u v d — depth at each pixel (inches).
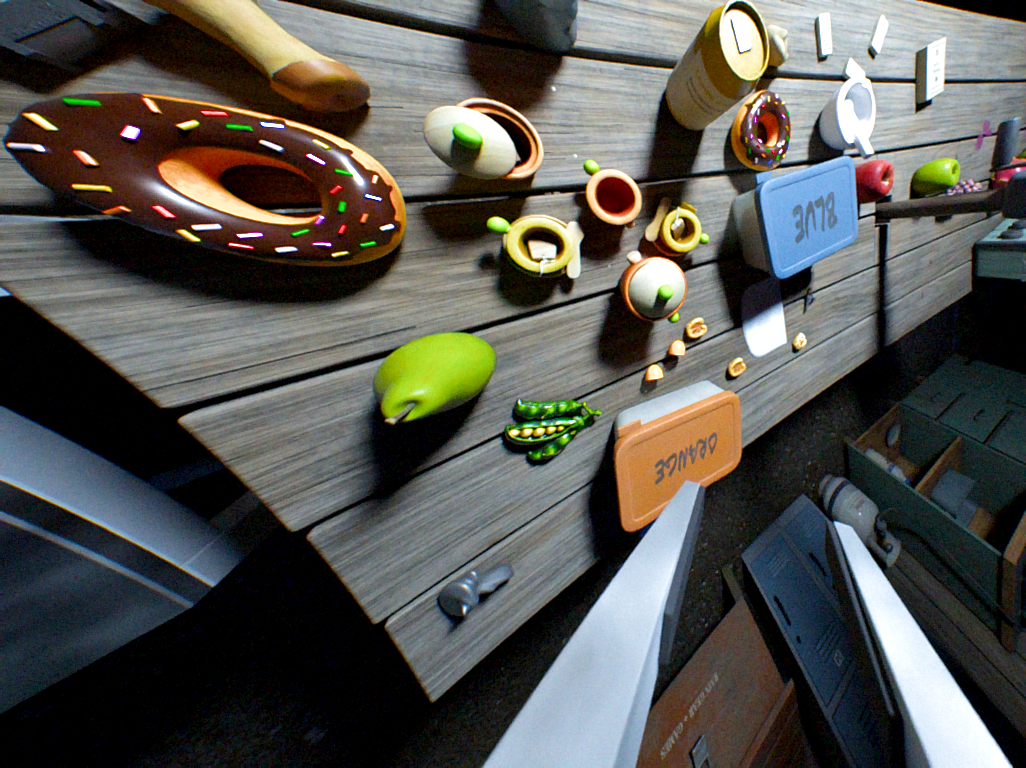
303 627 32.55
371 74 8.65
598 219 12.18
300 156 7.42
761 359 19.24
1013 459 74.80
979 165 31.68
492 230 9.36
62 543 11.67
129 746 29.63
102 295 7.61
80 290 7.51
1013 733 47.39
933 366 113.86
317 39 8.22
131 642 28.26
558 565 14.07
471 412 11.09
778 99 14.50
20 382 16.89
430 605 11.73
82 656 12.38
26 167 6.46
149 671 29.03
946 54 24.16
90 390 17.55
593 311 12.73
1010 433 79.49
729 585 62.81
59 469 12.10
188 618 29.17
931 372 113.82
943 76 23.21
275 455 9.09
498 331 11.04
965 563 64.53
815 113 17.87
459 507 11.52
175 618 28.87
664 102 12.84
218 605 29.70
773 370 20.56
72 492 12.11
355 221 7.81
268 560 30.35
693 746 48.11
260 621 30.94
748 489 66.36
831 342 23.38
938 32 22.97
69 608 12.03
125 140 6.64
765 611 63.11
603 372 13.48
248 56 7.26
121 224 7.54
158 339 7.96
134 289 7.73
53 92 7.11
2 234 7.15
